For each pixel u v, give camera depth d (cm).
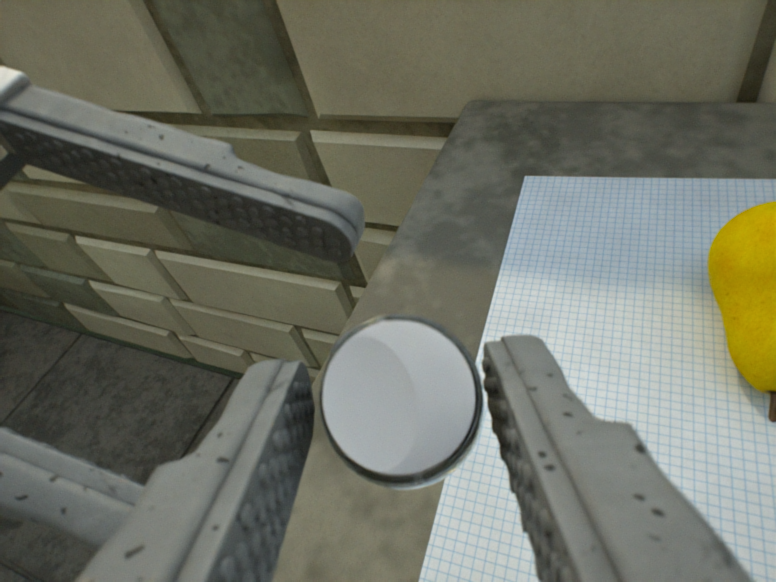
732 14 38.5
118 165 13.7
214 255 96.3
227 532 6.1
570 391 8.2
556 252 36.1
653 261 33.8
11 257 140.3
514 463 7.7
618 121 43.4
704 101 43.5
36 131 13.9
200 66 62.5
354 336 8.8
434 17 46.9
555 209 38.7
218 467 7.2
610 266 34.3
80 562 119.2
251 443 7.8
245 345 124.1
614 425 7.0
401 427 8.4
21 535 126.9
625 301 32.4
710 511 24.4
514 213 39.5
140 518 6.4
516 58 46.8
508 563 24.9
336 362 8.7
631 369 29.6
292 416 9.2
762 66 41.2
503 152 44.3
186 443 132.6
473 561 25.3
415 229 40.8
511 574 24.6
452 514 26.8
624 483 6.0
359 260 80.9
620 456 6.4
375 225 73.7
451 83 51.1
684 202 36.3
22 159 15.3
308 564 26.9
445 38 48.0
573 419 7.2
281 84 59.7
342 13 50.0
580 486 6.0
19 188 107.7
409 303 36.3
